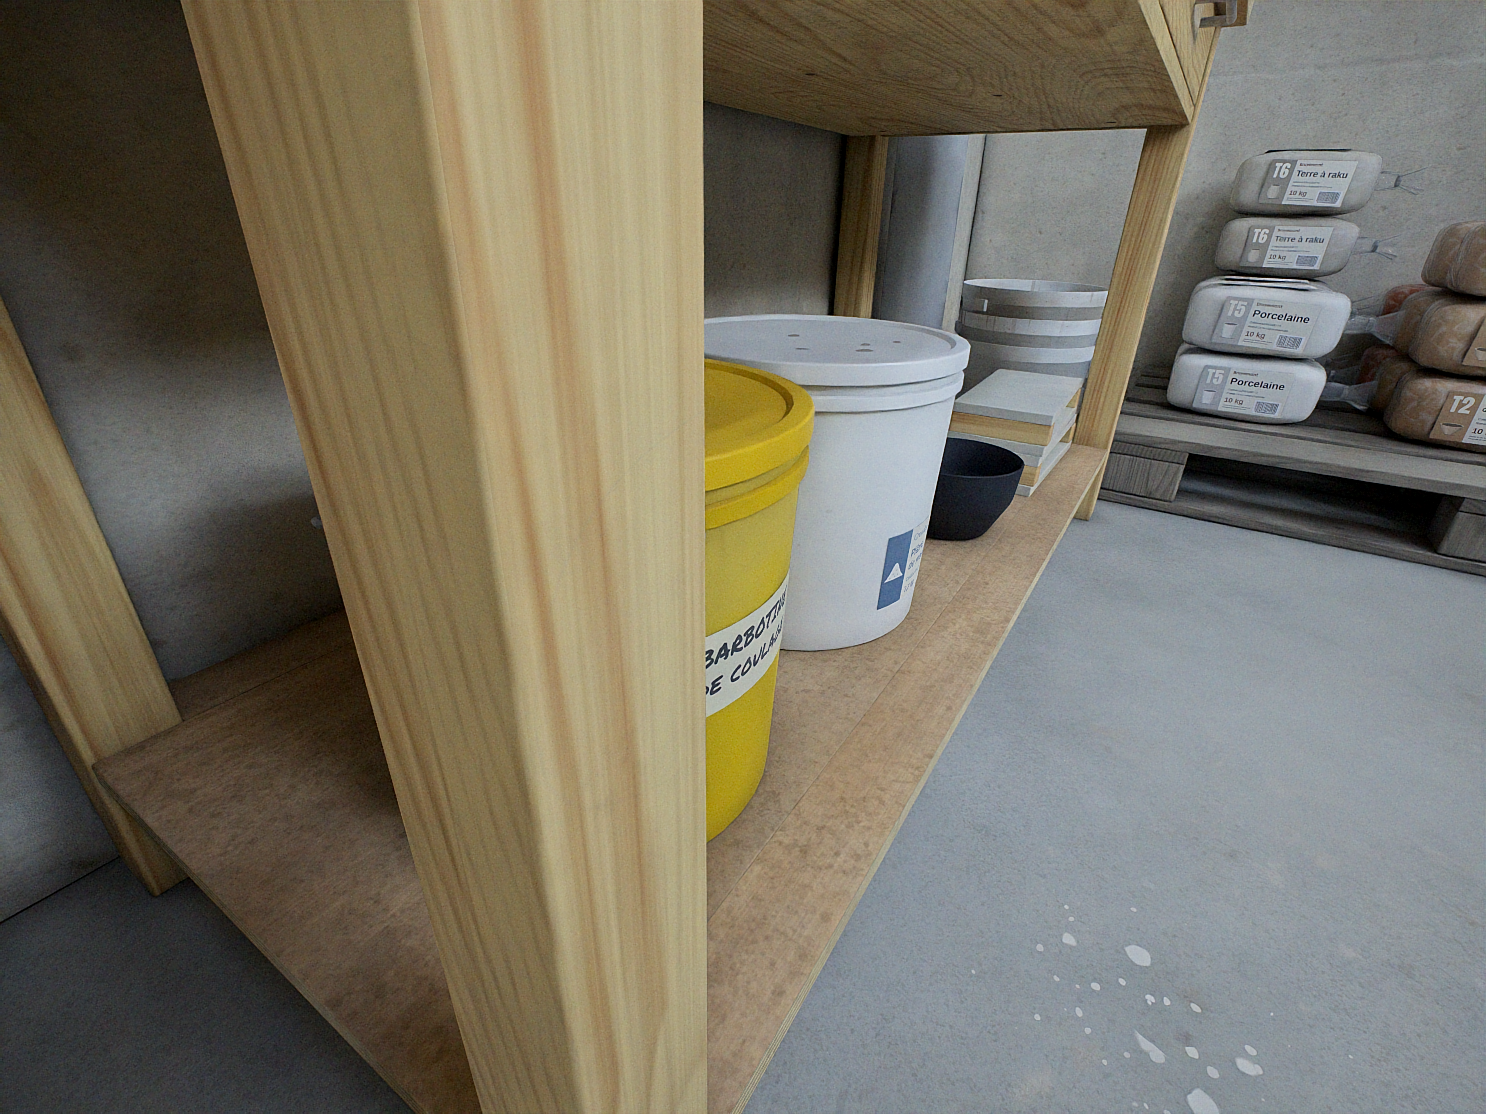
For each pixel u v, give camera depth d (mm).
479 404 104
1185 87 834
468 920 184
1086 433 1234
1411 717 790
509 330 105
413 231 97
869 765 504
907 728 542
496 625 123
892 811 465
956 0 470
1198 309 1378
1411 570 1134
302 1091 432
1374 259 1627
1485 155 1479
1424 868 603
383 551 135
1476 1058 465
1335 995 501
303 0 92
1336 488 1439
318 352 122
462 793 156
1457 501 1118
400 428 116
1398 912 563
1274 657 895
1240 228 1582
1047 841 620
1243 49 1619
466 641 130
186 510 561
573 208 109
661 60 116
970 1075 449
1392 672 870
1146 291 1111
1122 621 967
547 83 99
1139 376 1972
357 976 357
